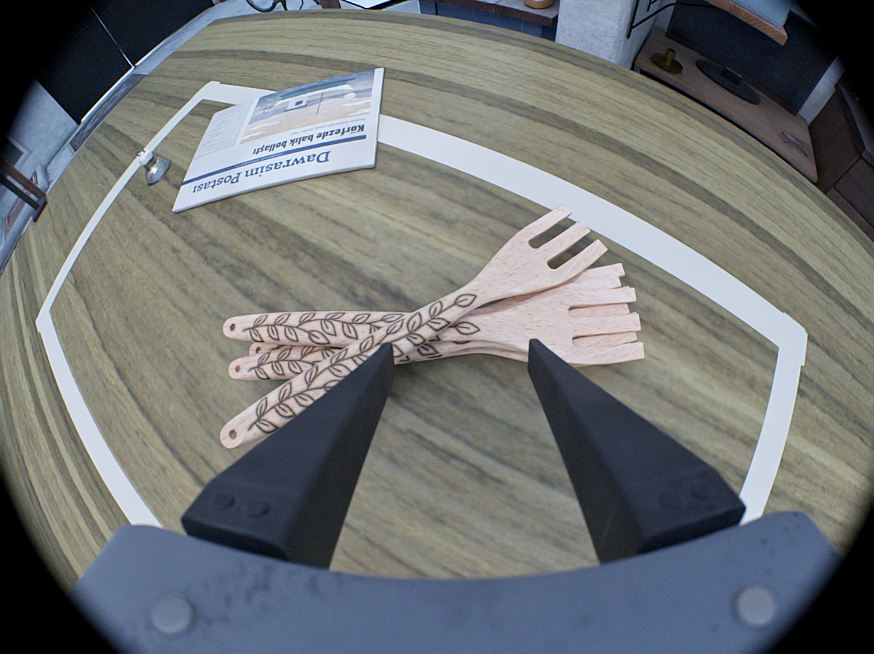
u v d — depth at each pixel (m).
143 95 0.532
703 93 0.729
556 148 0.338
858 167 0.444
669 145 0.336
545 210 0.312
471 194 0.323
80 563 0.208
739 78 0.713
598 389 0.093
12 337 0.339
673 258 0.287
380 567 0.221
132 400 0.279
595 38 0.557
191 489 0.247
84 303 0.333
